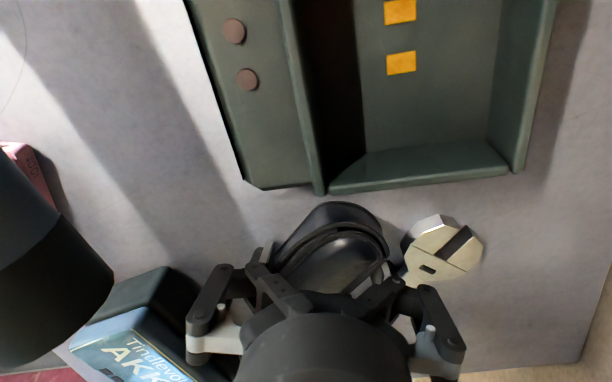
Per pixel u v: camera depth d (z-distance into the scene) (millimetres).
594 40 178
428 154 153
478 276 277
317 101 153
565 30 176
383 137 162
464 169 138
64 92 200
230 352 161
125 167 228
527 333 318
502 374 605
